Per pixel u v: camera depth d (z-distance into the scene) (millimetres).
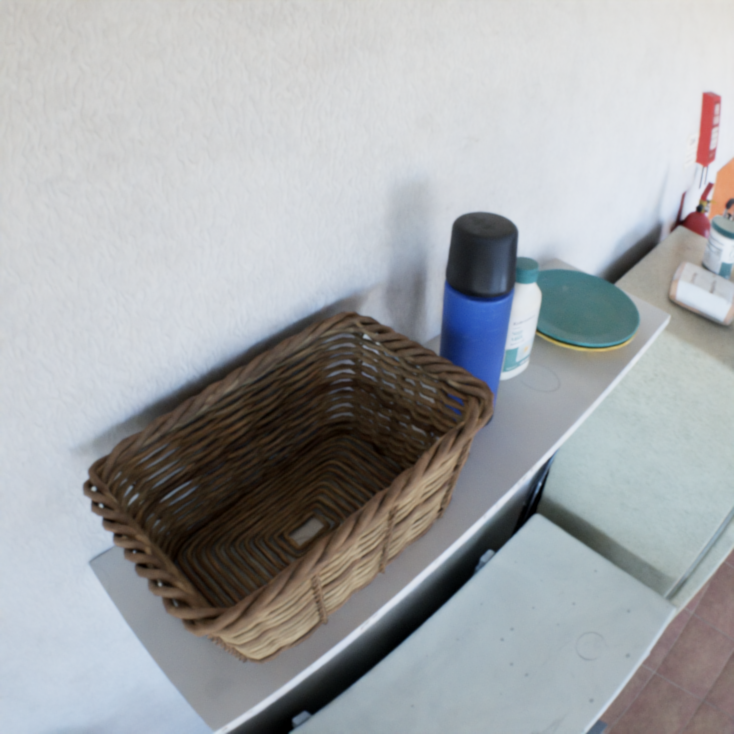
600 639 1208
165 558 478
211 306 535
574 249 1091
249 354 603
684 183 1539
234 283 543
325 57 480
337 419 691
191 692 454
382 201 635
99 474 472
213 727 426
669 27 1001
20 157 327
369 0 473
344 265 643
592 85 850
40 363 423
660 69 1046
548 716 1064
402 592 550
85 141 363
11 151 317
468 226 558
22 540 475
